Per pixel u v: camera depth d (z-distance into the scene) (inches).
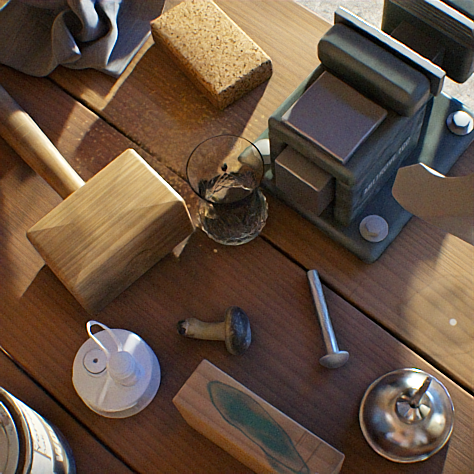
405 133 25.93
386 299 27.27
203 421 22.58
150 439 25.94
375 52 24.64
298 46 31.30
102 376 25.79
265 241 28.35
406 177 15.62
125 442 25.94
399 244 27.98
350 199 25.56
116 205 26.59
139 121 30.42
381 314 27.09
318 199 25.60
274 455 22.10
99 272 25.73
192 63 29.90
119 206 26.56
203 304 27.58
